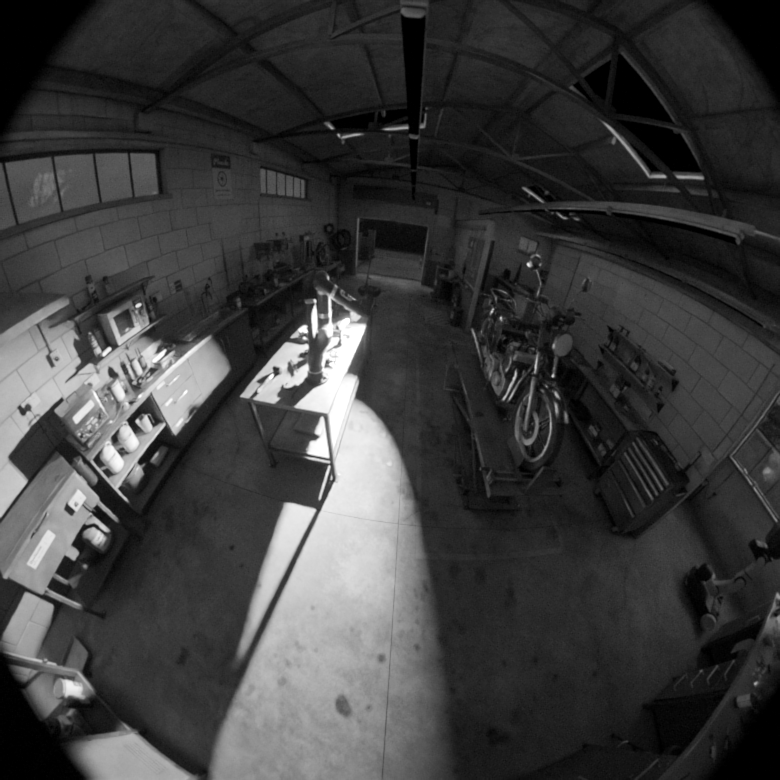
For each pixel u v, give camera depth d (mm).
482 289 8523
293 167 3718
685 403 1331
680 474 1215
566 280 3587
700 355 1154
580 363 3060
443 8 709
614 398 2258
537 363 1504
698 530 1563
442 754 629
